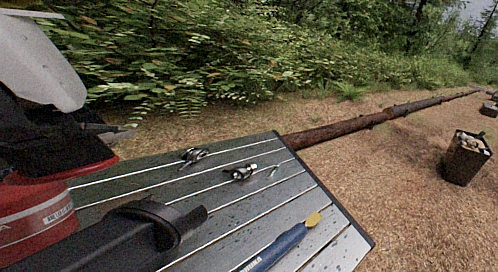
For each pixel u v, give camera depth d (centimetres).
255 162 44.2
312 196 38.5
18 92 10.4
